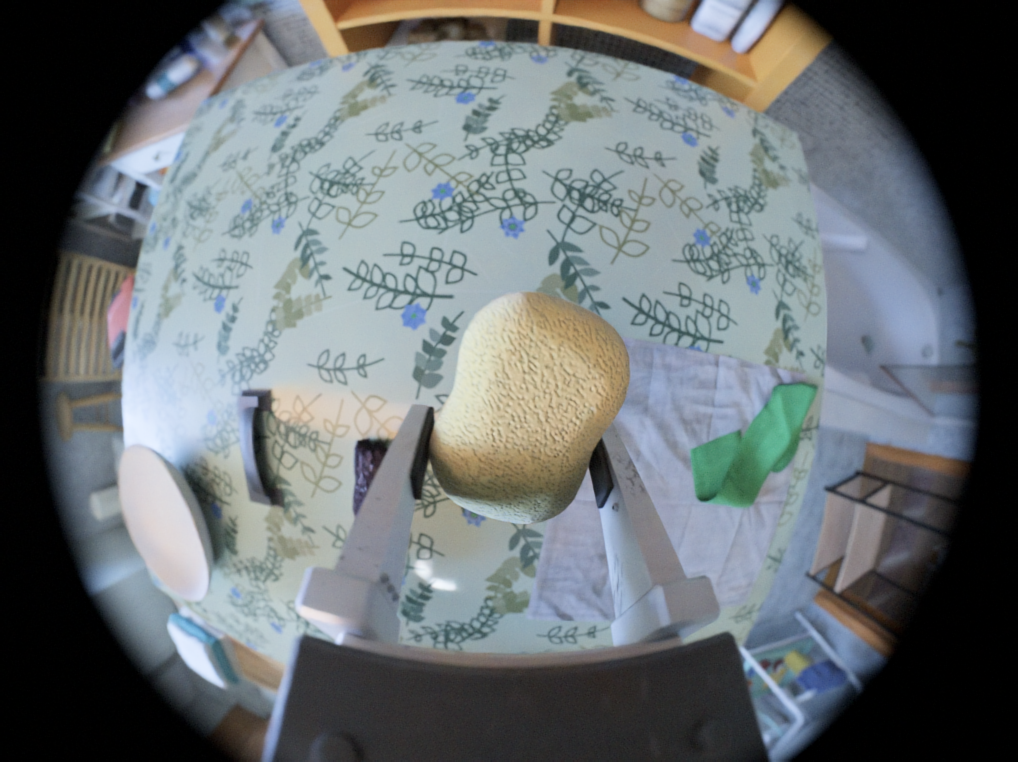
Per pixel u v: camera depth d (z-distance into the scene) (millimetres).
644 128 264
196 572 259
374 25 363
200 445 273
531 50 261
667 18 267
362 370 270
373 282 268
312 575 51
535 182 266
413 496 95
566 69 262
